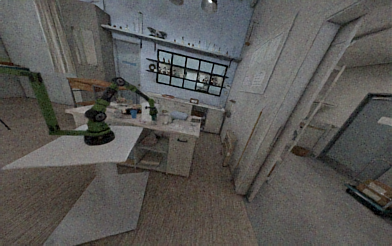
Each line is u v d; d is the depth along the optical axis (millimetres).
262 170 1195
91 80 2071
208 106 2790
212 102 3065
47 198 960
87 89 1927
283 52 1072
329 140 2744
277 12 1334
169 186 1307
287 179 1885
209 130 2975
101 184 872
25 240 729
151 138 1424
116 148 730
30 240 733
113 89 740
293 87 877
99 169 809
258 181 1223
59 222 839
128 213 971
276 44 1192
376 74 2203
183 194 1251
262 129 1156
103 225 866
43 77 2575
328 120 2852
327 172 2390
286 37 1055
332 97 2868
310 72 831
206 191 1347
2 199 894
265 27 1577
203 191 1339
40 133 1680
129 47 2660
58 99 2777
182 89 2943
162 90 2966
